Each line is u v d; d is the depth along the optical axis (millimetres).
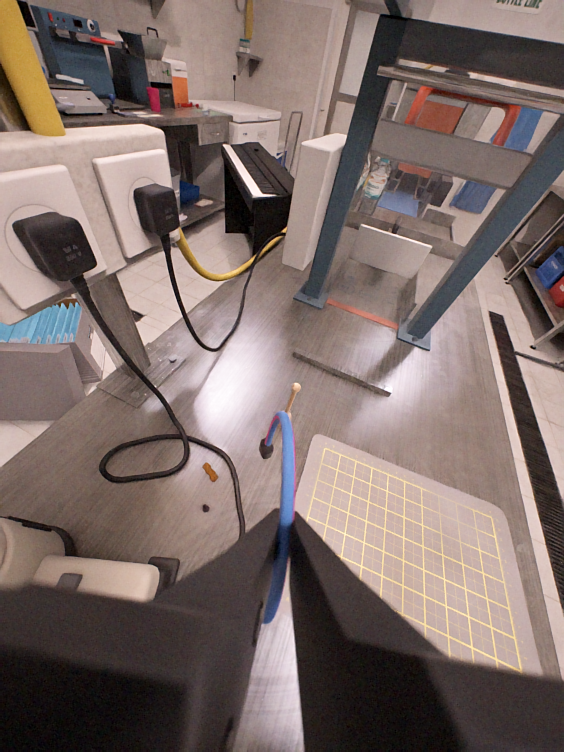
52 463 322
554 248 2575
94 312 236
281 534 86
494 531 342
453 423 454
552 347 2114
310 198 431
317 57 2840
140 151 239
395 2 276
